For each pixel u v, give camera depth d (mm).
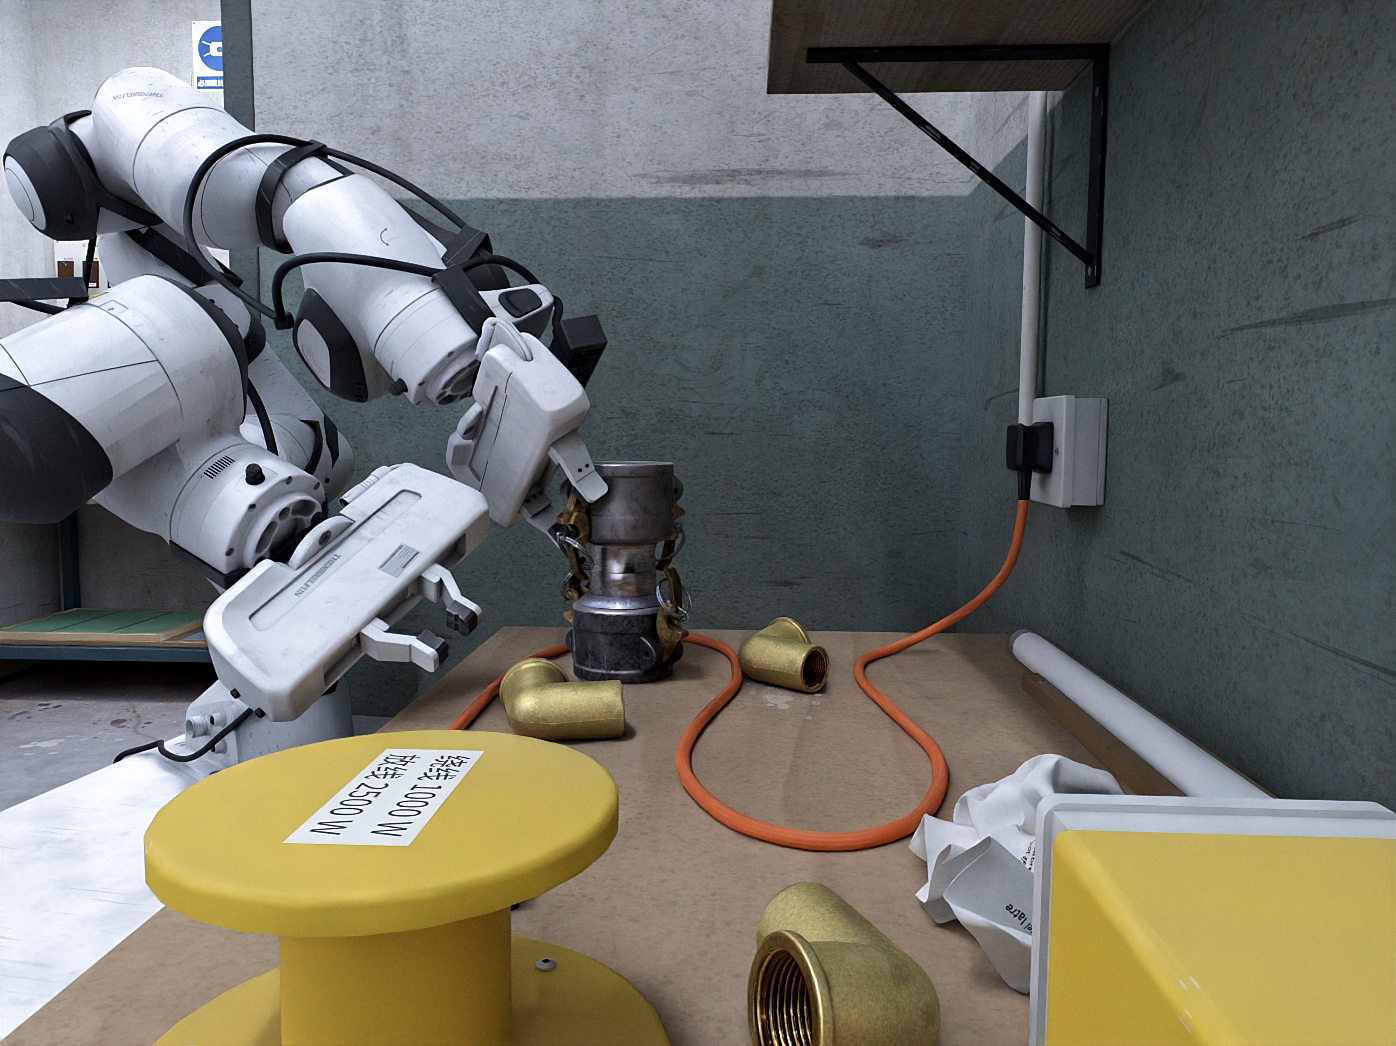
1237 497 569
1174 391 653
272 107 1301
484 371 688
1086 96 829
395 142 1296
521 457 720
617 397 1309
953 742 604
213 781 280
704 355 1298
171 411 602
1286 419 519
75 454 553
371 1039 246
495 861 229
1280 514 523
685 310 1295
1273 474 531
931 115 1259
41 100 3747
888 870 428
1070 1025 206
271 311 802
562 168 1288
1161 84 679
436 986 250
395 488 689
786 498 1308
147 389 585
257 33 1294
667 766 558
